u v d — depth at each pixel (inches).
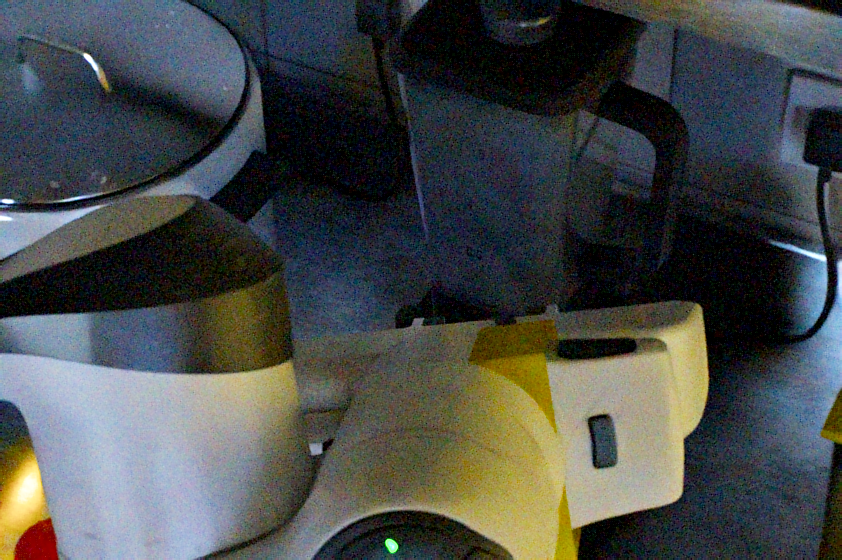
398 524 21.33
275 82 65.05
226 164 54.51
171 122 54.45
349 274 62.21
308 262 62.83
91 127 54.27
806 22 37.80
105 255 22.62
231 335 22.82
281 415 23.74
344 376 29.41
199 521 23.14
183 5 59.31
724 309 59.52
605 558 52.38
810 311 57.80
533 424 25.28
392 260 62.57
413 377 25.51
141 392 22.63
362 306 60.98
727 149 56.40
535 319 30.81
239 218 53.84
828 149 52.55
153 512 23.09
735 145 56.12
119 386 22.63
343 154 65.35
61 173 53.12
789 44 38.38
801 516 52.95
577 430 26.39
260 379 23.35
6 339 22.74
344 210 64.73
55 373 22.79
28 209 52.65
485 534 21.50
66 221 52.52
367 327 60.22
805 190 55.74
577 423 26.36
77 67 56.46
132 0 59.61
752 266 57.93
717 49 54.17
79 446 23.12
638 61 56.12
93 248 22.85
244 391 23.14
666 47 55.17
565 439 26.30
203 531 23.19
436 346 26.50
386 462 22.32
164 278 22.45
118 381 22.61
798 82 52.79
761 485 53.92
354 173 65.68
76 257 22.74
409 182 64.36
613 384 26.28
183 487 23.00
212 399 22.88
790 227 57.01
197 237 22.97
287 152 67.00
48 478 23.93
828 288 56.22
